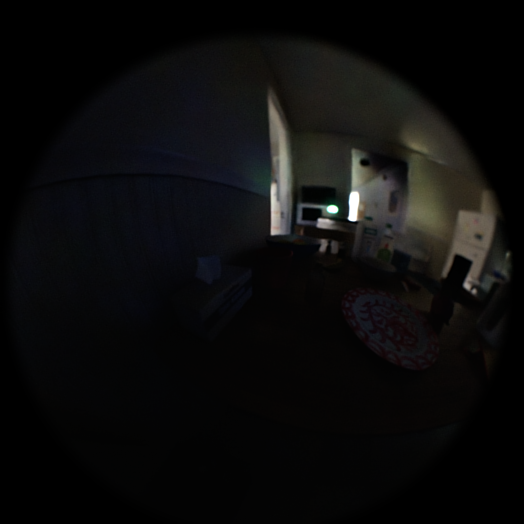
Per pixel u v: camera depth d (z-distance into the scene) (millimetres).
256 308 305
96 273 121
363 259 484
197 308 188
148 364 218
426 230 1031
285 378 163
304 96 515
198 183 270
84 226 89
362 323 221
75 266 88
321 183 1501
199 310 184
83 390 75
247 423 532
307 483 203
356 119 623
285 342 220
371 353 173
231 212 431
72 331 83
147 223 189
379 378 131
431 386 76
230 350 207
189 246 302
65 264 73
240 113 284
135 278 189
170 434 240
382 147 836
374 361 158
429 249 471
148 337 223
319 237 809
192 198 269
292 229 1745
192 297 213
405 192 1024
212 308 210
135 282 190
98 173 76
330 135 1069
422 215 982
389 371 134
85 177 63
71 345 77
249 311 296
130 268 177
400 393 97
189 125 169
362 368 154
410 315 212
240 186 427
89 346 106
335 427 92
